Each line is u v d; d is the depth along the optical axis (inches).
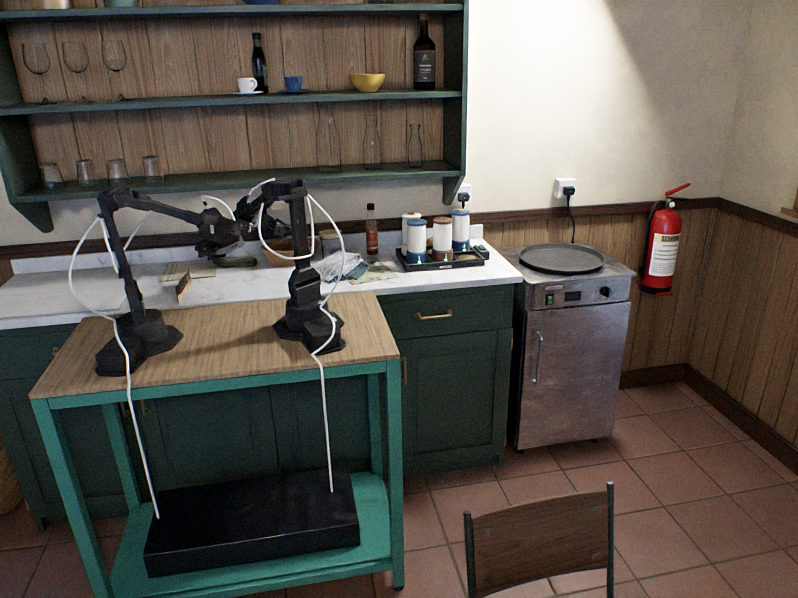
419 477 99.17
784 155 94.58
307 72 87.84
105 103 75.57
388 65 89.72
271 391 85.64
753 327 104.94
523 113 97.24
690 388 123.41
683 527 87.37
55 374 60.87
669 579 78.80
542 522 49.17
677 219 102.73
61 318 74.69
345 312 74.43
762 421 104.54
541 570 49.90
